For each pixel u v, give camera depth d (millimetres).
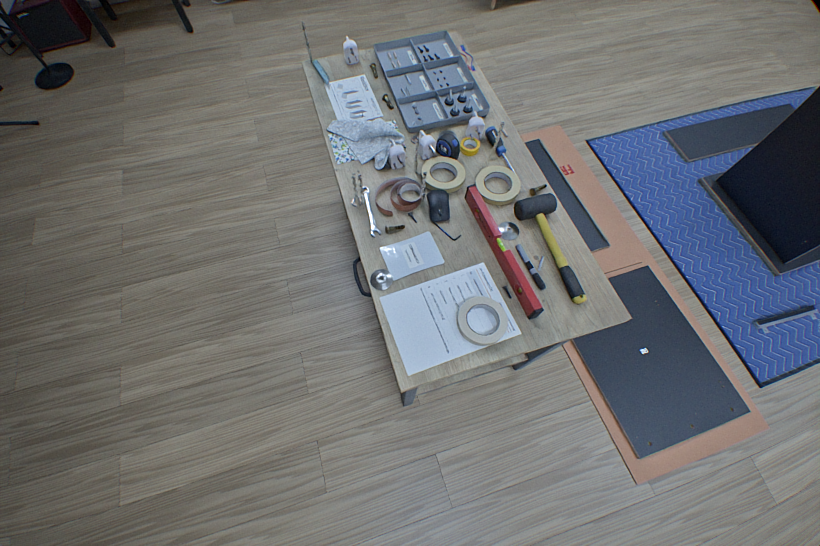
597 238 1825
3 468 1400
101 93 2292
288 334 1635
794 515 1336
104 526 1327
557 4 2705
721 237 1852
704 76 2376
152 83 2331
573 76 2372
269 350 1604
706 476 1402
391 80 1241
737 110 2239
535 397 1523
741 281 1748
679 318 1647
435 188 1022
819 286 1738
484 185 1033
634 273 1743
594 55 2460
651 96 2293
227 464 1415
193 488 1381
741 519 1339
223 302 1700
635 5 2706
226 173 2027
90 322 1657
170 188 1980
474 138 1109
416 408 1501
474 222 1002
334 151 1108
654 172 2030
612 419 1482
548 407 1506
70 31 2416
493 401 1515
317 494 1373
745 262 1792
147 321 1660
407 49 1310
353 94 1215
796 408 1506
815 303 1701
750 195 1826
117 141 2122
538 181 1062
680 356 1574
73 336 1629
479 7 2688
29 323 1654
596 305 898
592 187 1983
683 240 1844
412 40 1306
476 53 2470
